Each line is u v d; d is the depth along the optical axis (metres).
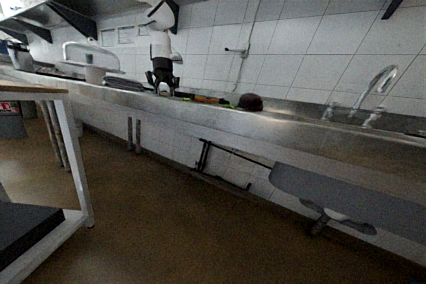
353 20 0.630
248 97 0.514
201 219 0.912
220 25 0.901
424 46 0.561
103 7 1.211
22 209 0.580
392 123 0.634
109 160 1.440
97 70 0.844
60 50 2.017
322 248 0.842
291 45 0.759
